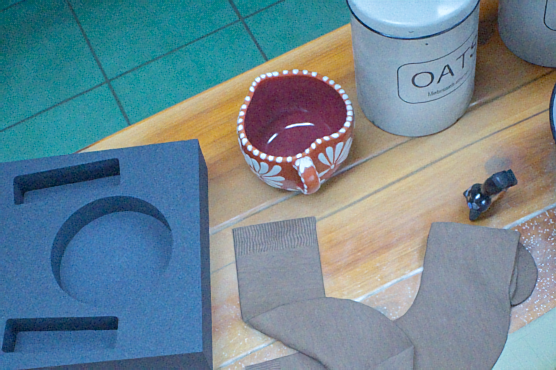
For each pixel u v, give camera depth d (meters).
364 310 0.938
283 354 0.935
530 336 0.906
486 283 0.924
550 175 0.971
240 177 1.022
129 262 0.974
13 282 0.951
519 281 0.925
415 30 0.873
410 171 0.996
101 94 2.244
